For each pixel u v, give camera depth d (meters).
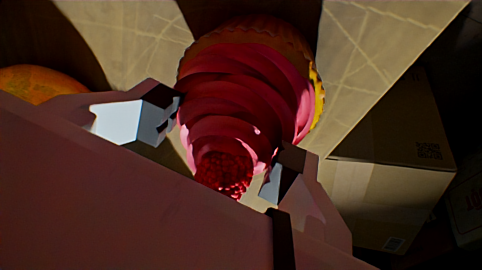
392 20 0.122
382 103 0.998
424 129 0.896
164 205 0.060
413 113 0.950
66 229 0.051
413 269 1.283
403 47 0.129
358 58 0.137
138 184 0.062
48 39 0.176
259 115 0.106
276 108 0.108
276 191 0.105
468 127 1.220
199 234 0.058
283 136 0.115
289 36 0.117
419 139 0.870
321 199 0.091
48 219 0.051
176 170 0.239
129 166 0.065
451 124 1.283
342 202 0.986
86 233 0.051
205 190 0.068
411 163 0.812
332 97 0.155
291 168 0.099
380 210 0.967
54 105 0.083
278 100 0.108
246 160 0.106
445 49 1.076
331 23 0.129
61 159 0.061
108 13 0.153
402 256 1.336
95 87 0.195
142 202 0.059
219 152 0.104
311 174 0.100
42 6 0.160
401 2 0.117
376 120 0.943
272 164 0.107
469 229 1.078
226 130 0.101
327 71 0.146
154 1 0.142
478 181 1.120
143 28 0.154
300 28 0.134
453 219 1.161
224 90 0.105
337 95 0.154
